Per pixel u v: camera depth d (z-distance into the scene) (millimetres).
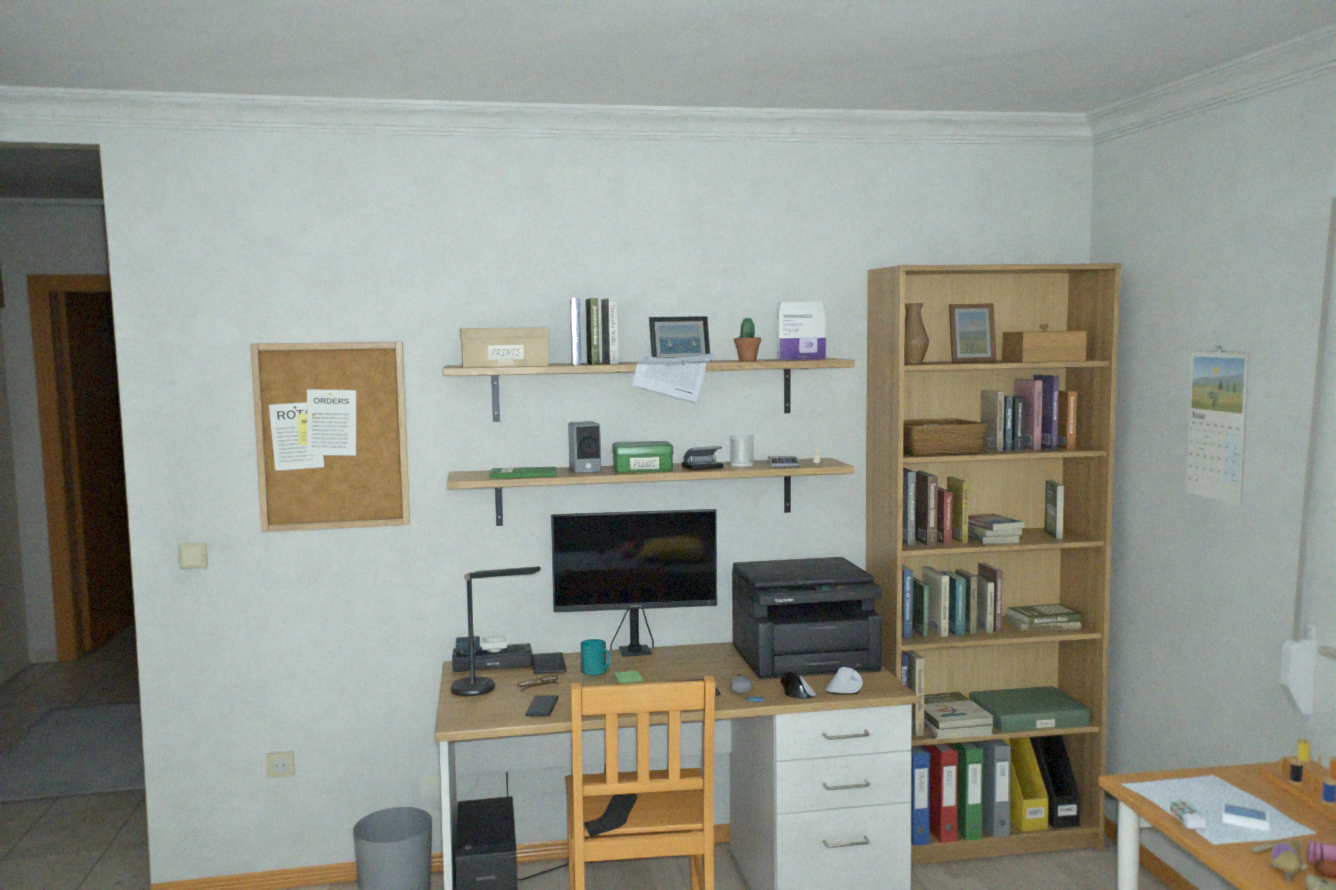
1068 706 3731
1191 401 3313
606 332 3437
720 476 3438
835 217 3659
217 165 3302
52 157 4375
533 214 3481
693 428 3652
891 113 3561
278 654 3491
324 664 3521
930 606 3714
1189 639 3371
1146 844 3637
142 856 3810
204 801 3502
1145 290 3528
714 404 3655
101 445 6457
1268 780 2579
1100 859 3686
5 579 5757
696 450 3490
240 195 3322
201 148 3289
